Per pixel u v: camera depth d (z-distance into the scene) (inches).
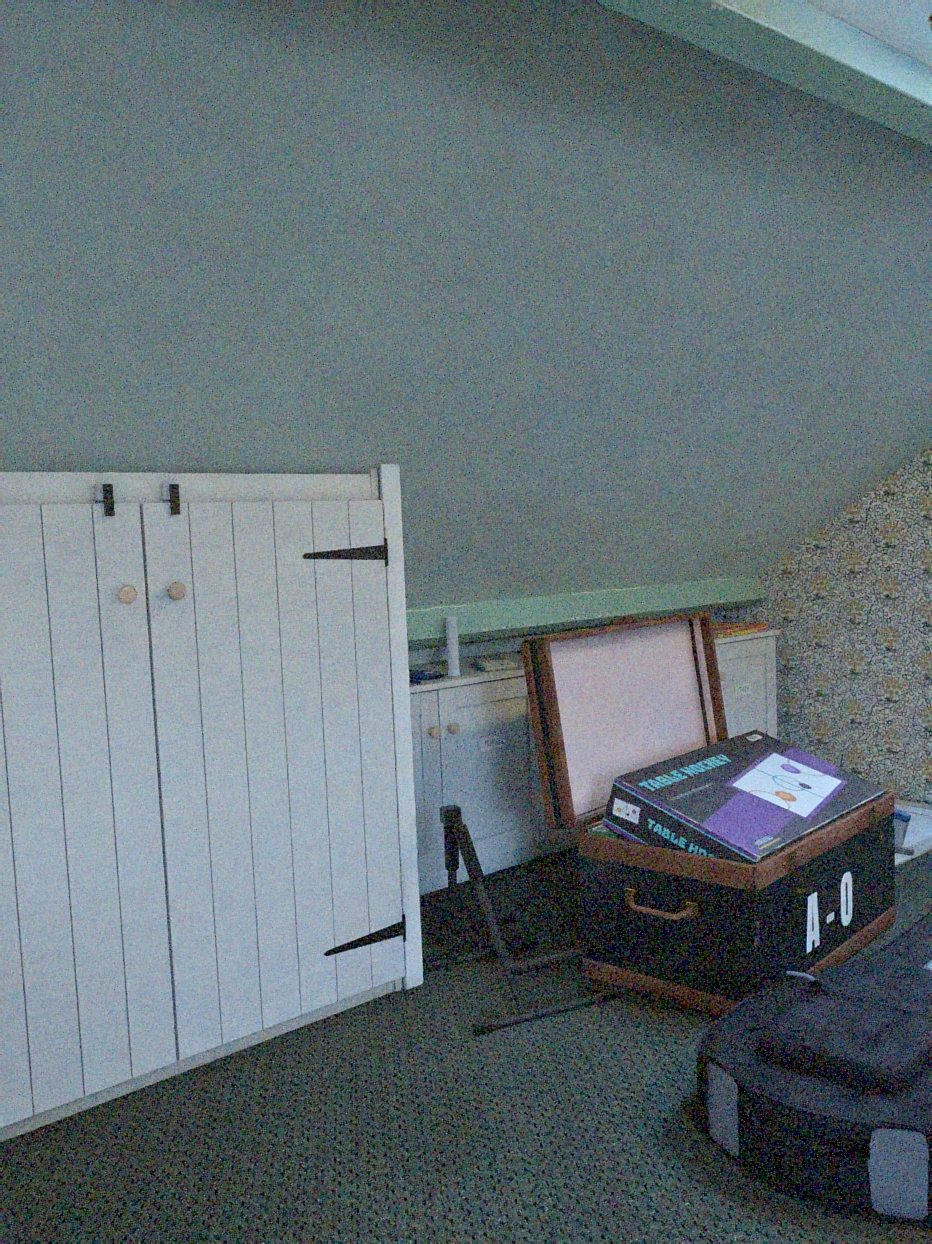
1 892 70.42
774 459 124.38
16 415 66.85
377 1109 74.04
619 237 75.25
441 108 58.65
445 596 121.45
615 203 71.77
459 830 88.70
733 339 94.96
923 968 78.57
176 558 77.61
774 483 131.44
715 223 78.34
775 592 161.84
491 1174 65.97
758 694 155.10
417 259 68.85
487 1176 65.78
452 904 94.63
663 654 111.70
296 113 55.15
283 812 84.25
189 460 78.43
